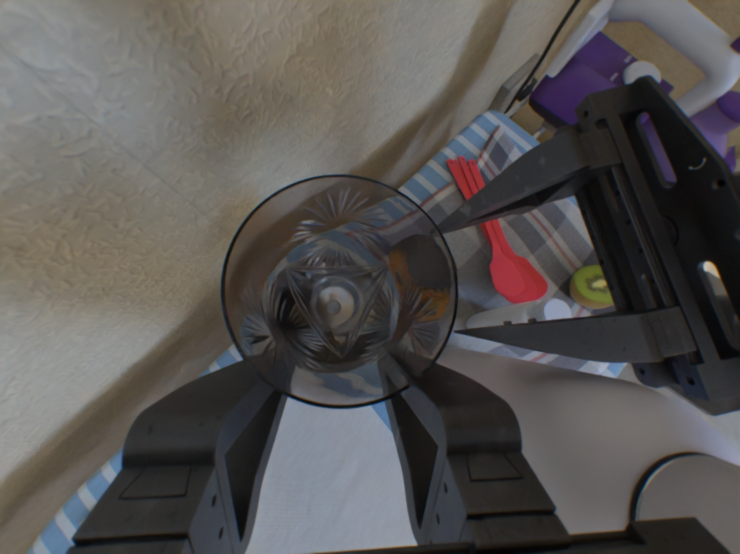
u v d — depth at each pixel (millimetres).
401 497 311
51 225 170
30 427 296
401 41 289
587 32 326
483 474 63
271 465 313
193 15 148
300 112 256
